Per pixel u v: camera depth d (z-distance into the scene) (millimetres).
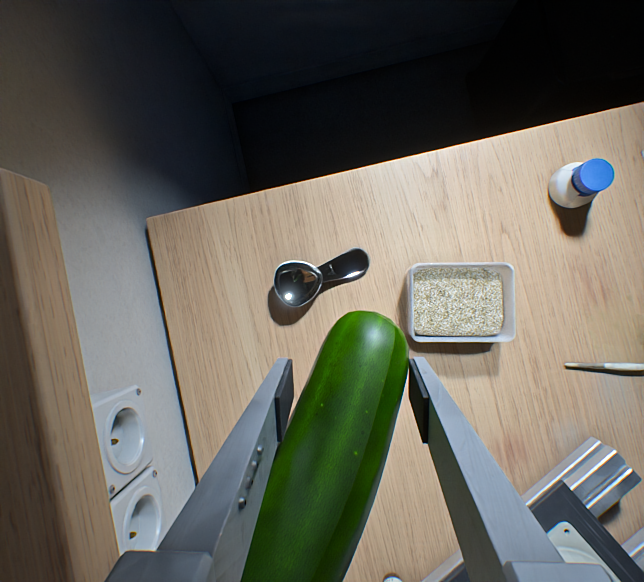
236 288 459
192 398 457
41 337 121
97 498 130
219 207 463
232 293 459
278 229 459
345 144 1228
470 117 1212
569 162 446
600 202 442
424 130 1217
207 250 462
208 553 71
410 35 1114
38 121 332
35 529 115
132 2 608
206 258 462
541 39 811
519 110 952
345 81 1235
